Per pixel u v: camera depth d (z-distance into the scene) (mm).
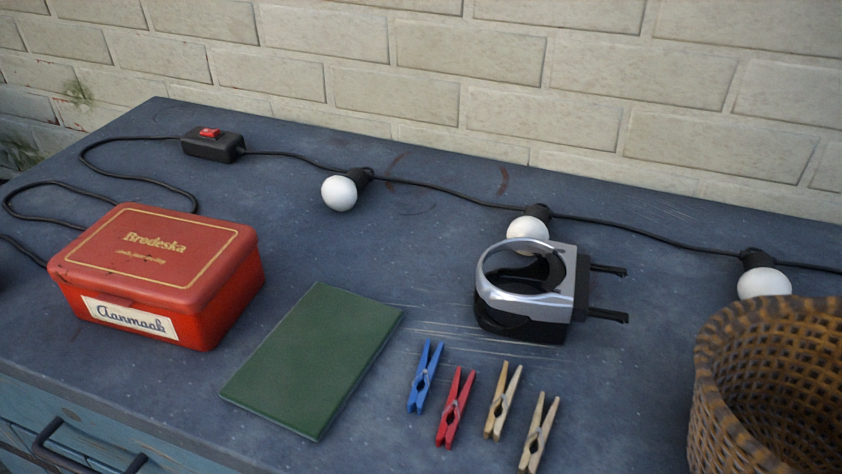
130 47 909
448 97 748
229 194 716
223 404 476
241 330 539
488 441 445
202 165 770
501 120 738
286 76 827
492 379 491
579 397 475
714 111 635
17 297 579
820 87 580
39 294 582
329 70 796
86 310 535
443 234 646
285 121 865
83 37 935
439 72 733
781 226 647
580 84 671
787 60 579
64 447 654
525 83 696
